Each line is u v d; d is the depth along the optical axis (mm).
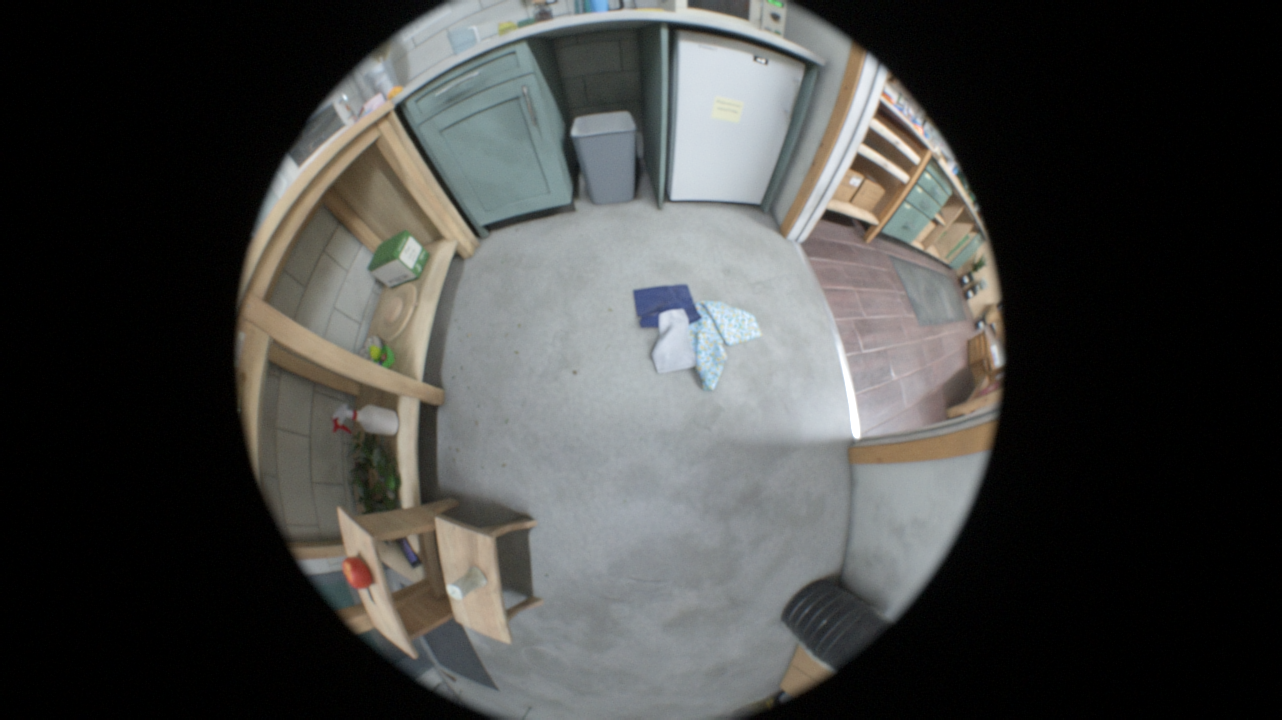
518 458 722
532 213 1059
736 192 952
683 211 1035
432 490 684
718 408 731
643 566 574
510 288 954
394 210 685
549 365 824
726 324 797
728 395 742
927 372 623
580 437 736
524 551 606
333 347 328
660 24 253
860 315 788
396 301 760
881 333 745
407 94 263
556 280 944
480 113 484
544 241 1030
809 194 678
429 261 892
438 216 767
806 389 716
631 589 543
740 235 966
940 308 723
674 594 522
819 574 446
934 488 170
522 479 698
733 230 978
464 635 407
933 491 170
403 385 600
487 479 700
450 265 1059
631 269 932
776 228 978
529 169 772
